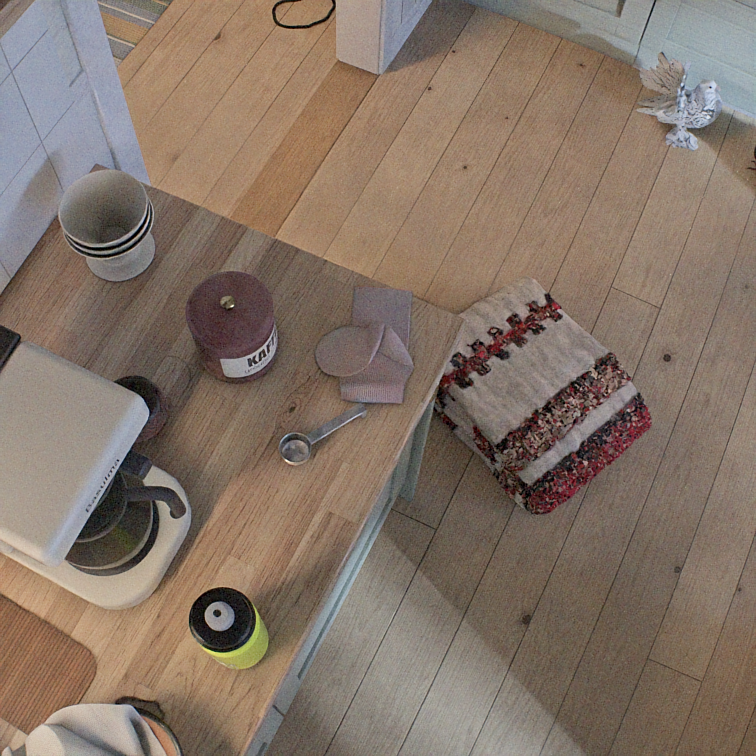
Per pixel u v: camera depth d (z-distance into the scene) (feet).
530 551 7.016
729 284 7.988
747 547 7.066
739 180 8.436
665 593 6.911
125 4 9.041
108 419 3.037
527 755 6.420
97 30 4.190
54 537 2.881
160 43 8.859
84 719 3.479
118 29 8.903
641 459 7.330
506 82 8.779
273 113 8.543
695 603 6.885
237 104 8.575
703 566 7.000
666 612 6.854
